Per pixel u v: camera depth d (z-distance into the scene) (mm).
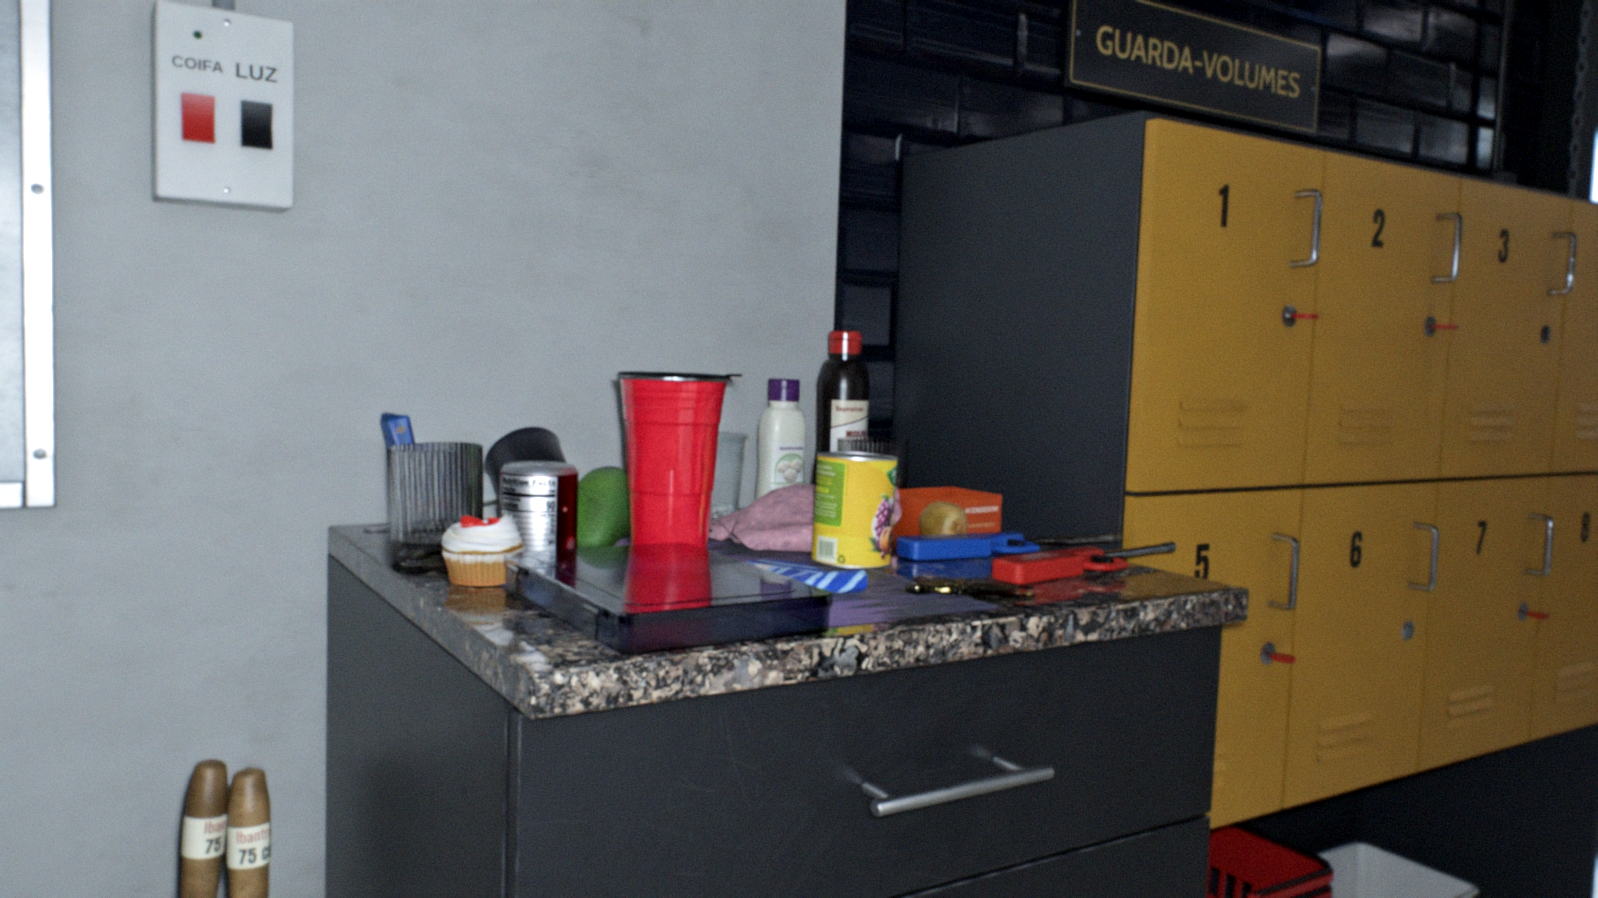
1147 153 1259
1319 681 1476
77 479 1139
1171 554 1312
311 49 1218
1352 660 1510
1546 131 2456
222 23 1116
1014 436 1433
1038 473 1398
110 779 1174
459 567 956
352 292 1258
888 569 1100
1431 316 1540
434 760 897
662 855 800
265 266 1211
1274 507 1402
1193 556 1332
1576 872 1963
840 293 1581
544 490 1013
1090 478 1328
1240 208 1327
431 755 905
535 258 1360
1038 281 1396
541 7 1341
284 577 1245
